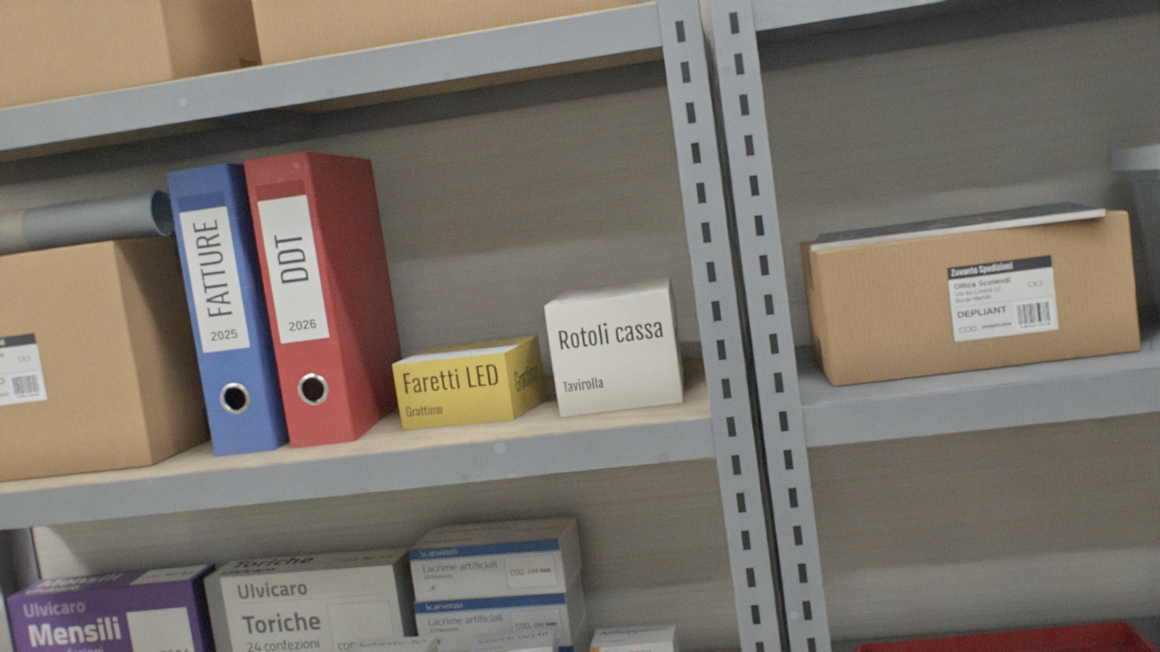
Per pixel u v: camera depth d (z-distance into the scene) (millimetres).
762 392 1095
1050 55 1404
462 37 1099
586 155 1495
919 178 1441
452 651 1468
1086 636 1385
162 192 1342
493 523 1538
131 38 1153
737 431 1103
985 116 1422
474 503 1569
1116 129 1403
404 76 1111
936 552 1491
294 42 1141
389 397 1402
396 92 1421
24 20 1173
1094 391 1056
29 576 1670
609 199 1497
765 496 1509
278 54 1144
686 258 1492
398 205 1537
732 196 1475
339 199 1297
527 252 1520
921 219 1447
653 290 1203
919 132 1435
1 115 1172
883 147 1443
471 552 1450
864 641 1499
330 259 1230
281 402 1275
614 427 1124
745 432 1102
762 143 1069
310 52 1141
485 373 1227
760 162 1071
